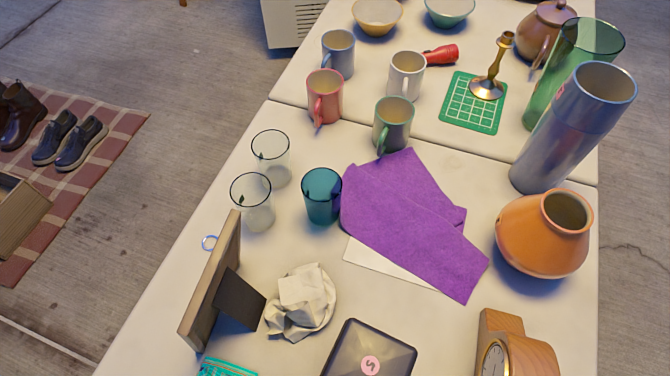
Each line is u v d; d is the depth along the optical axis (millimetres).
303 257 690
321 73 828
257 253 696
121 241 1527
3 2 2491
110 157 1746
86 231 1554
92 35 2262
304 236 713
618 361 1252
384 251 689
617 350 1270
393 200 734
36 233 1542
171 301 651
